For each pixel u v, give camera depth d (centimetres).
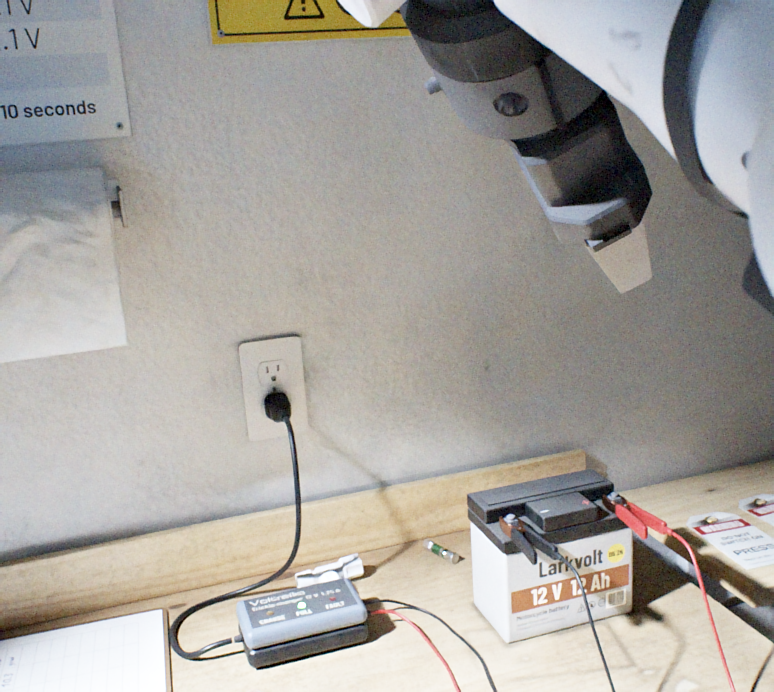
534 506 86.7
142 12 87.7
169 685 83.5
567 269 109.3
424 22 38.2
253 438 101.0
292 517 103.0
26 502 95.1
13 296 77.7
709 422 121.7
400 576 100.9
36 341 79.2
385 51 96.1
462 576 100.0
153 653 88.5
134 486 98.5
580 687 79.5
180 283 94.9
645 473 120.3
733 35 21.8
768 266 18.9
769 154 17.4
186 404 98.2
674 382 118.3
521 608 85.9
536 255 107.5
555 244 108.0
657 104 24.3
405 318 104.0
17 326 78.4
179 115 91.0
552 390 112.6
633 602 92.4
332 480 105.9
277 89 93.4
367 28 94.5
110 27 86.7
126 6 87.1
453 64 38.8
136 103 89.4
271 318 98.9
